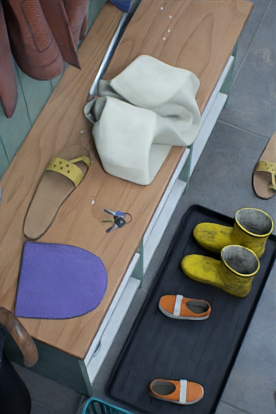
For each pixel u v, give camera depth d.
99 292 1.606
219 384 1.994
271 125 2.342
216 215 2.193
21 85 1.651
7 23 1.378
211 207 2.222
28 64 1.408
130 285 2.047
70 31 1.349
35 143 1.778
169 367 2.015
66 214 1.697
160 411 1.965
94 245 1.664
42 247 1.650
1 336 1.343
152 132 1.655
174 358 2.025
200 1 1.957
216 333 2.054
